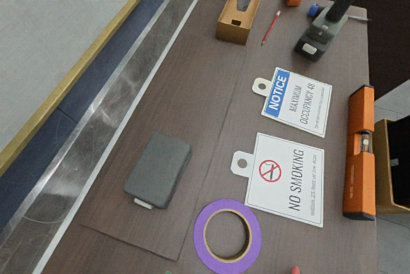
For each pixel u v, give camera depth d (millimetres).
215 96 439
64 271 310
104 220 325
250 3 564
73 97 285
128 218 328
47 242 311
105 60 326
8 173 229
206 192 370
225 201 342
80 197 354
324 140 426
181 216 333
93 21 291
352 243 343
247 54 524
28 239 273
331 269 326
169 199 309
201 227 323
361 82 500
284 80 486
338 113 457
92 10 283
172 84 448
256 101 461
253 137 422
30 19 211
